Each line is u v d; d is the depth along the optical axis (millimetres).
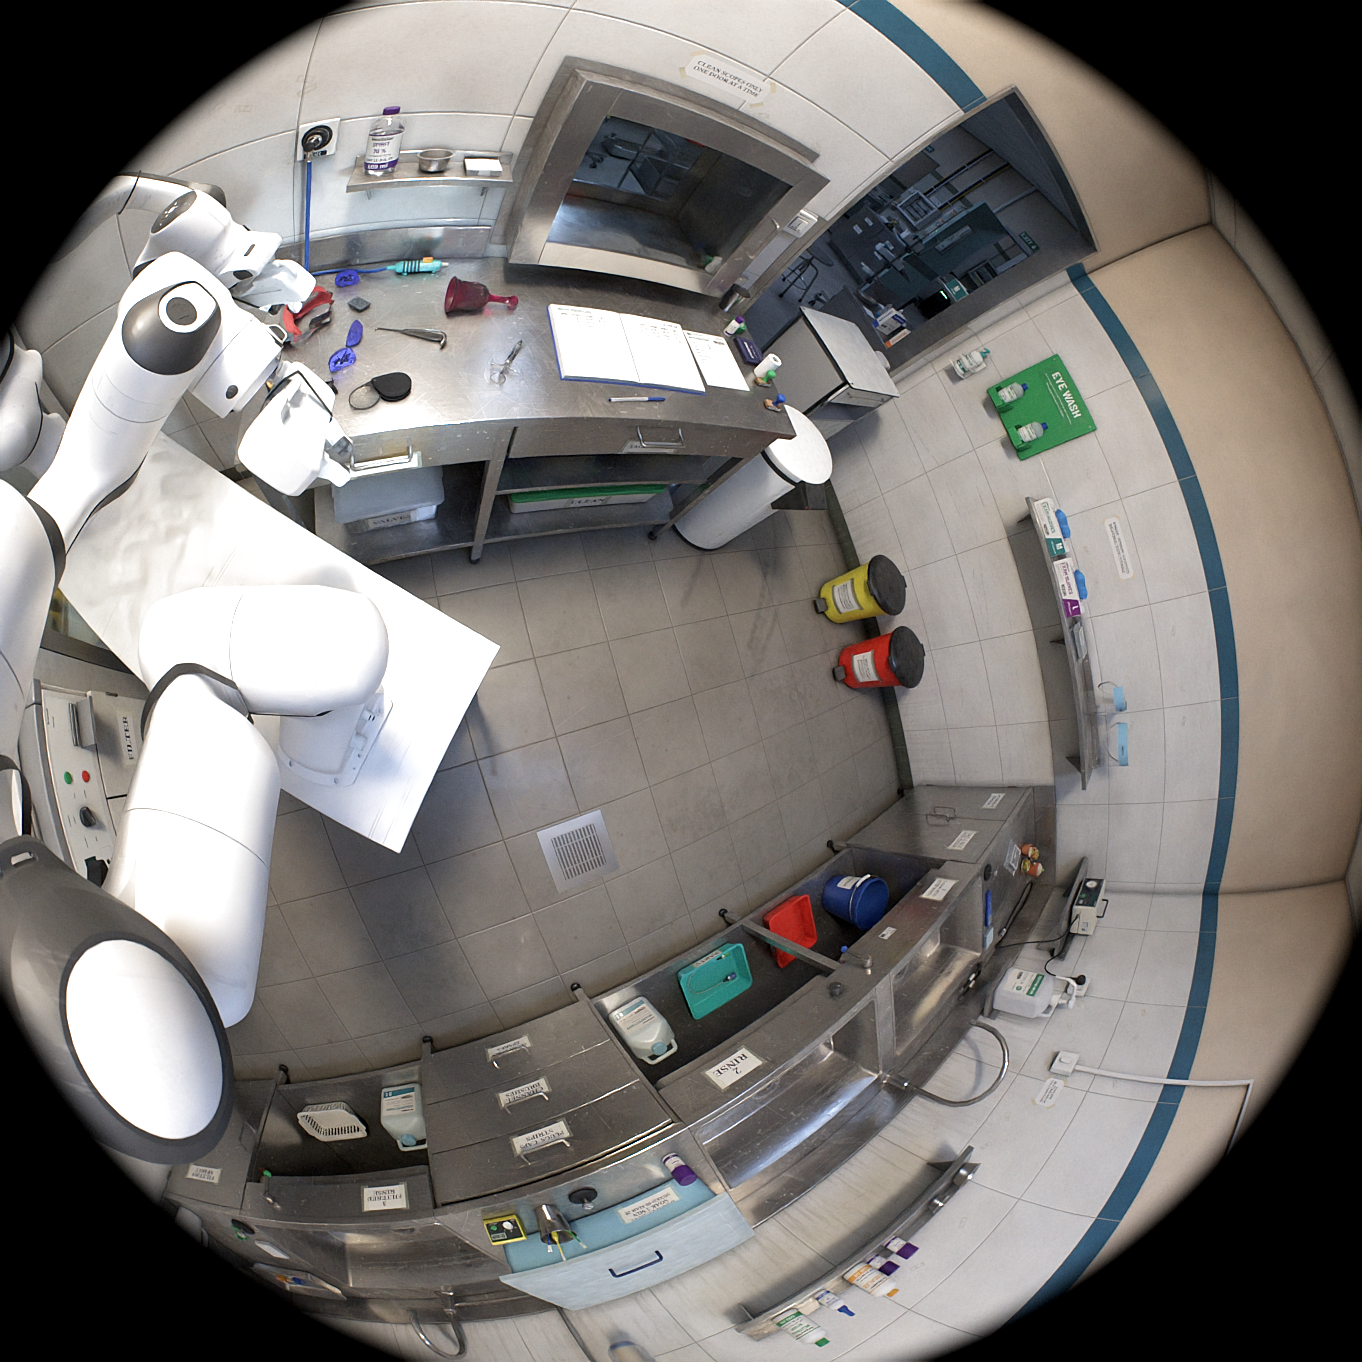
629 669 1740
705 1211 487
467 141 377
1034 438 1298
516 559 1583
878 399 1582
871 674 2108
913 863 1642
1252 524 544
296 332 486
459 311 697
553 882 1476
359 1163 671
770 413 1076
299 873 1056
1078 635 1275
